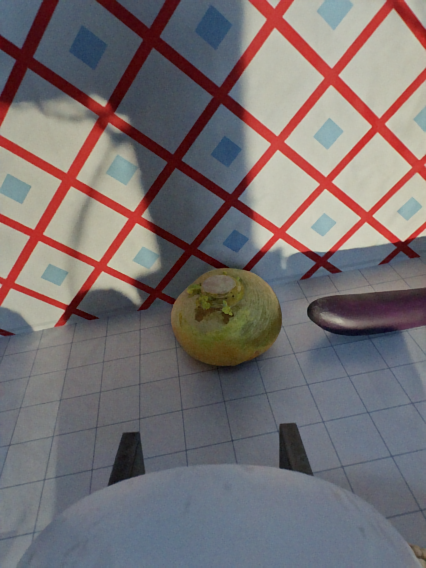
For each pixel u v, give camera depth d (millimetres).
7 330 491
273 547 52
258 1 327
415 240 501
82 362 443
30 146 368
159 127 374
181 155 393
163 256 460
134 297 489
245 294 382
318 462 321
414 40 362
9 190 389
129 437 96
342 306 395
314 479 69
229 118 379
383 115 399
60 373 434
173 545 53
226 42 341
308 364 401
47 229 419
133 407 386
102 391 407
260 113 380
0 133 357
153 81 351
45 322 492
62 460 350
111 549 54
